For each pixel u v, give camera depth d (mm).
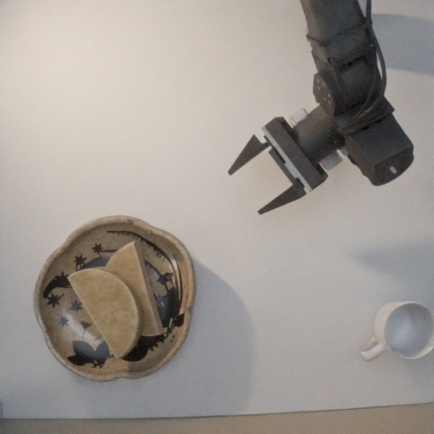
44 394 923
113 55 959
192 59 959
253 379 926
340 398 924
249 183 946
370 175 723
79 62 958
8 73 956
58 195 944
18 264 936
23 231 940
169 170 947
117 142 949
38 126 951
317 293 935
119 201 943
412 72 959
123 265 890
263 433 818
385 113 707
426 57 961
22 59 958
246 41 961
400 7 966
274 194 945
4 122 951
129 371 880
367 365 928
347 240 941
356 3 629
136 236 920
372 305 934
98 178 946
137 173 946
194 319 932
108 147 949
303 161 764
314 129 760
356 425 831
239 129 951
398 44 962
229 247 939
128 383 925
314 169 763
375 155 704
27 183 945
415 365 928
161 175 946
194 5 965
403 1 967
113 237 921
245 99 955
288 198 790
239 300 934
